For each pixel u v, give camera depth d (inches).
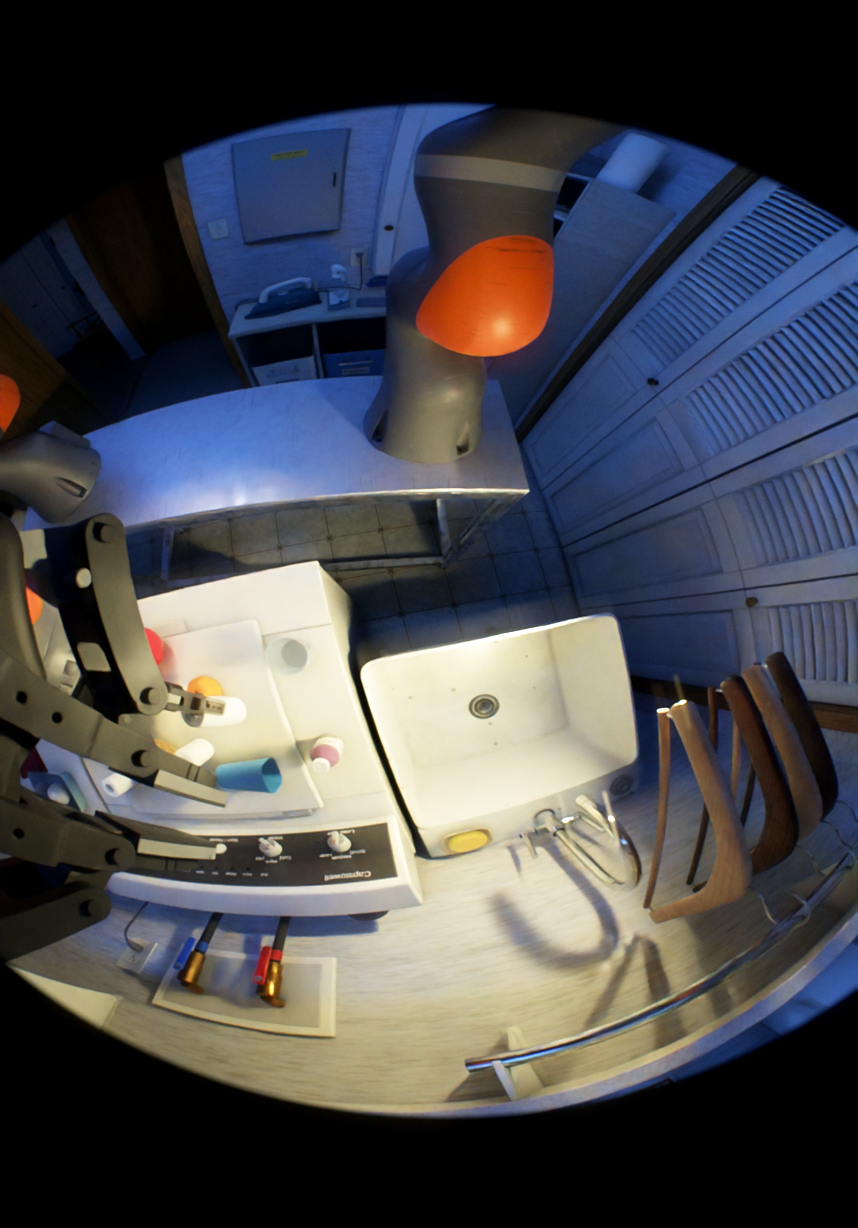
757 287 8.17
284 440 21.91
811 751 8.54
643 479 37.84
